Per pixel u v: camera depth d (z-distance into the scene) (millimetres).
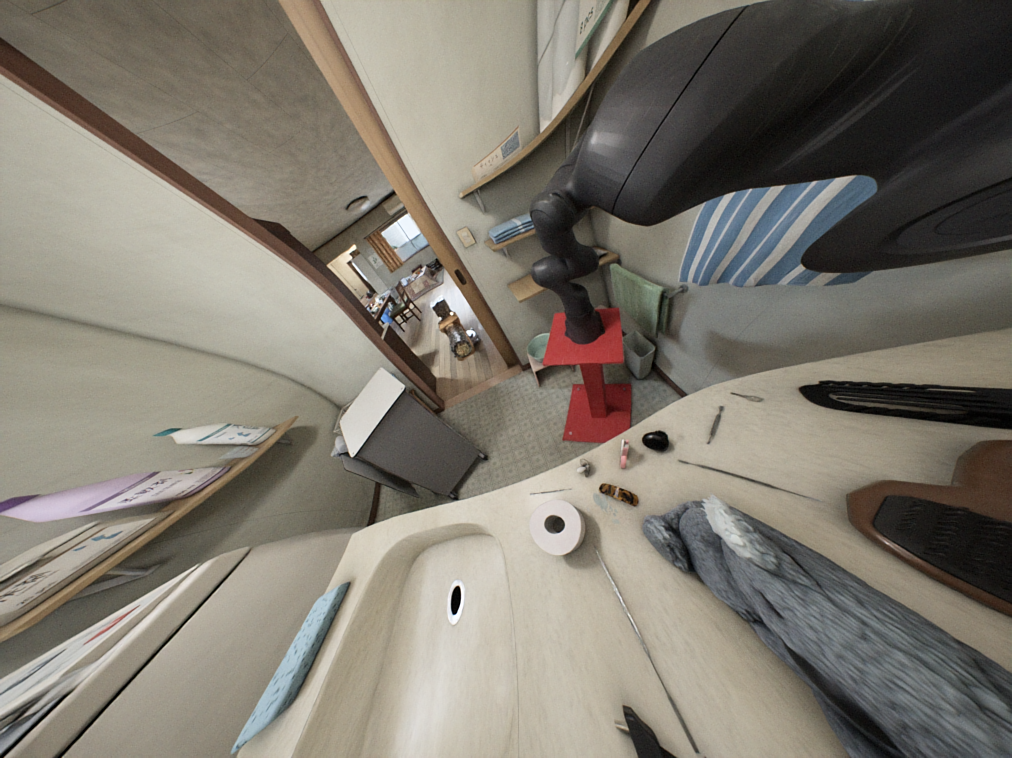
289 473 1269
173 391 1167
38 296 1114
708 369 908
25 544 952
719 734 322
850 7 241
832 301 606
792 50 232
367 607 570
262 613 748
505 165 770
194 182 955
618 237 1058
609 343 842
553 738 354
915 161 278
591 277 1500
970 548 341
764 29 235
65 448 1021
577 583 392
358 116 896
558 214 368
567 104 731
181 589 689
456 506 618
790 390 462
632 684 342
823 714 317
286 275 1074
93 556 900
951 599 338
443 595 582
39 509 915
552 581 407
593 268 671
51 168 919
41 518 916
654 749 321
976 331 559
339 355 1466
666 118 249
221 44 1615
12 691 683
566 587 395
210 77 1697
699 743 323
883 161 288
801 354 680
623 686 344
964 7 256
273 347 1313
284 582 778
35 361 1083
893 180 266
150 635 666
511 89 854
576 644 367
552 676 367
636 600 362
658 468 447
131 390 1123
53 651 733
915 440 403
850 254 245
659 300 885
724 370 849
